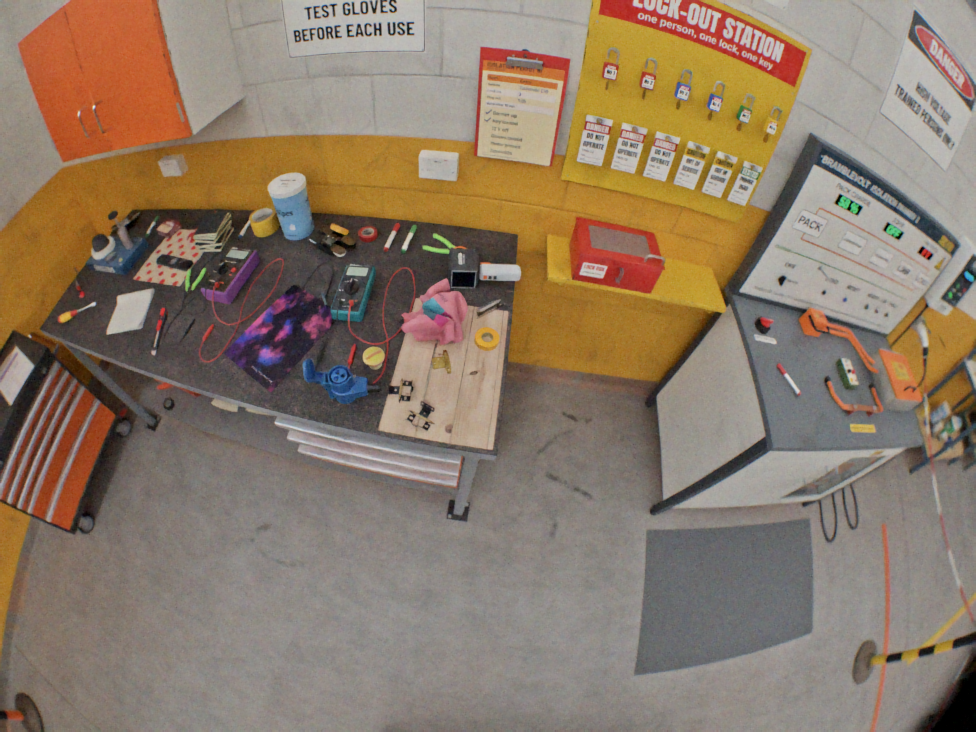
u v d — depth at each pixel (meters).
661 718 0.875
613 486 1.613
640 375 1.825
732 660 0.977
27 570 1.022
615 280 1.124
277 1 0.781
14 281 1.146
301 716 0.950
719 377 1.221
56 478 1.097
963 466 1.071
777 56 0.596
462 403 0.905
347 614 1.271
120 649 0.955
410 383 0.936
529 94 0.906
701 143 0.887
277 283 1.140
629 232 1.138
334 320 1.053
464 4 0.764
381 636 1.220
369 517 1.544
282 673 1.070
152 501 1.479
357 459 1.114
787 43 0.553
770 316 1.108
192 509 1.488
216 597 1.245
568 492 1.609
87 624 0.977
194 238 1.206
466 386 0.933
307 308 1.076
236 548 1.403
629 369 1.802
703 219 1.091
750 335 1.054
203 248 1.235
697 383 1.382
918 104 0.404
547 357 1.845
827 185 0.729
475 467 1.003
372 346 1.003
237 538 1.433
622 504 1.555
